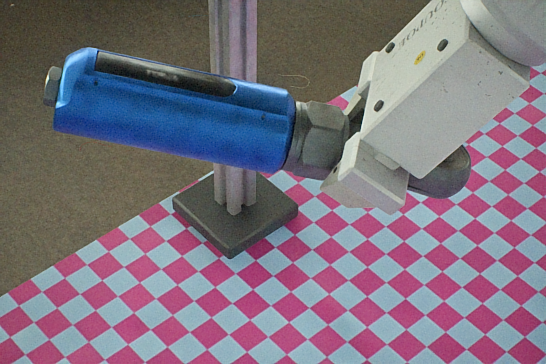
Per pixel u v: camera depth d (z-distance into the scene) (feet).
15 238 5.803
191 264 2.301
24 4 7.217
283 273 2.286
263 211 2.354
